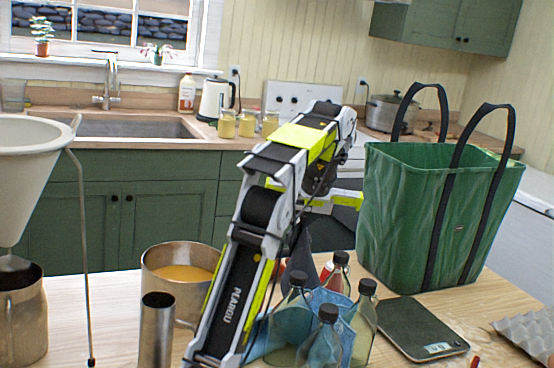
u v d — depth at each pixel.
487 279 1.477
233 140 2.450
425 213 1.238
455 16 3.085
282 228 0.715
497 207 1.358
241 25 2.886
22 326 0.855
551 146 3.142
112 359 0.942
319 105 0.882
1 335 0.843
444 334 1.146
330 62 3.209
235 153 2.457
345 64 3.259
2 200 0.772
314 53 3.140
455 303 1.321
